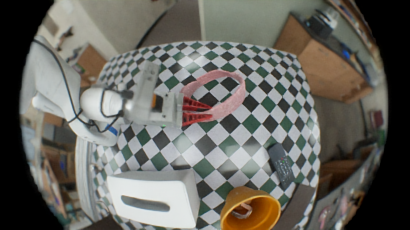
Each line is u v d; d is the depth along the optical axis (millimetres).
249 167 279
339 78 570
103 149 317
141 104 115
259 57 417
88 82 1364
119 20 977
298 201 190
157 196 170
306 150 269
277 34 819
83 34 644
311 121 303
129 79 423
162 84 395
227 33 971
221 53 431
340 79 572
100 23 680
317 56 511
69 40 574
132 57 479
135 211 151
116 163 297
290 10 499
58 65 52
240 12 701
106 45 1006
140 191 173
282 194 229
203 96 366
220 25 884
